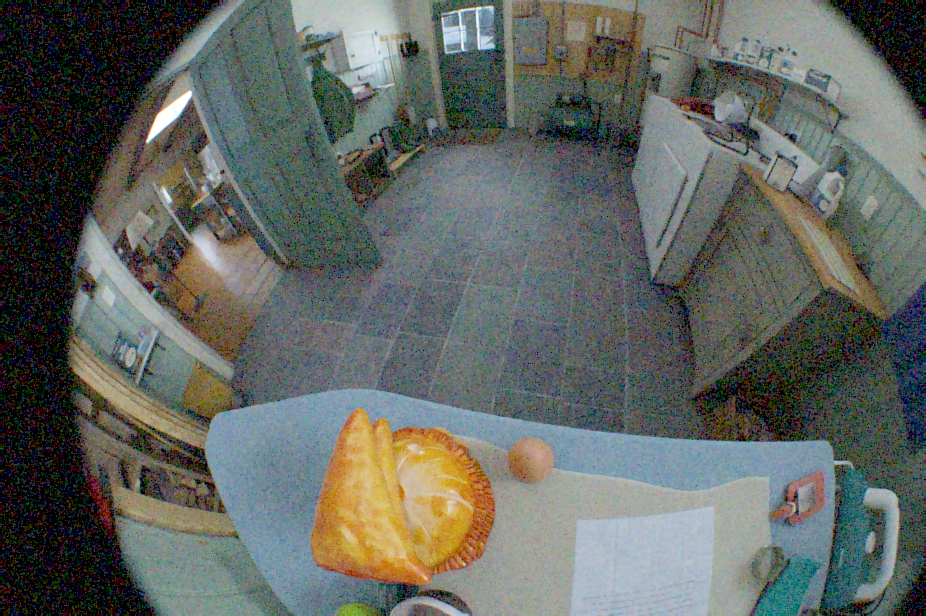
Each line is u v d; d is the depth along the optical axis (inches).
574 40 71.03
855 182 16.79
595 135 108.73
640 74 79.70
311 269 66.49
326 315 57.51
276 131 28.26
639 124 94.03
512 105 107.15
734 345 35.05
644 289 60.47
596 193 81.92
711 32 40.53
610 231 71.15
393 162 92.12
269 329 55.75
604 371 50.24
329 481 5.09
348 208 48.83
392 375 49.78
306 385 48.13
